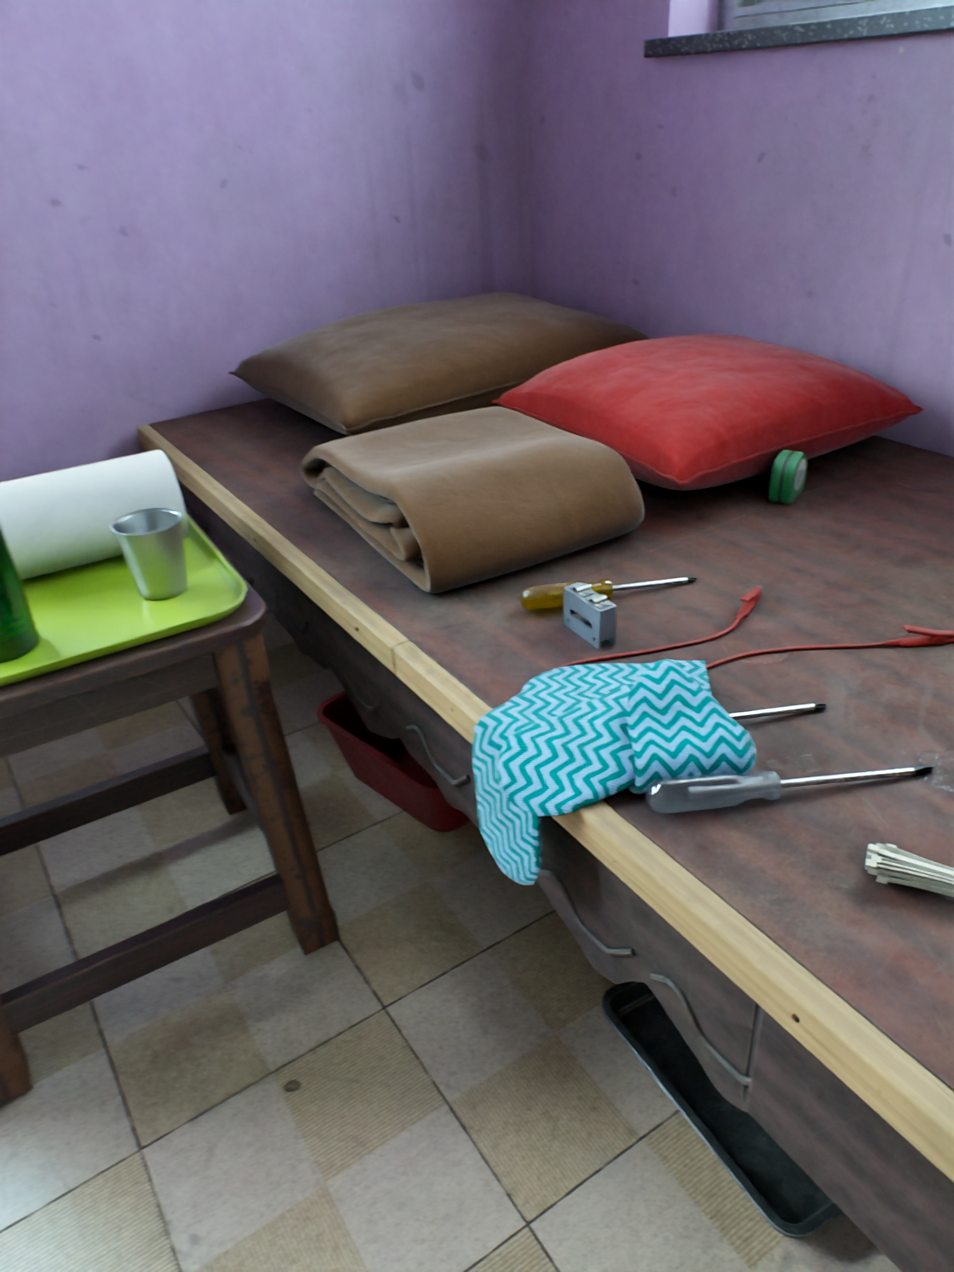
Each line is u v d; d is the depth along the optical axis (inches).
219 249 61.56
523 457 41.73
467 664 34.71
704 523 44.25
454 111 66.48
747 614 36.46
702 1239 36.36
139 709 39.08
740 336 54.56
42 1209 38.84
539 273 74.37
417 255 69.32
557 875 32.51
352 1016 45.66
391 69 62.97
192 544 45.19
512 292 75.10
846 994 21.67
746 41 51.52
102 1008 46.99
